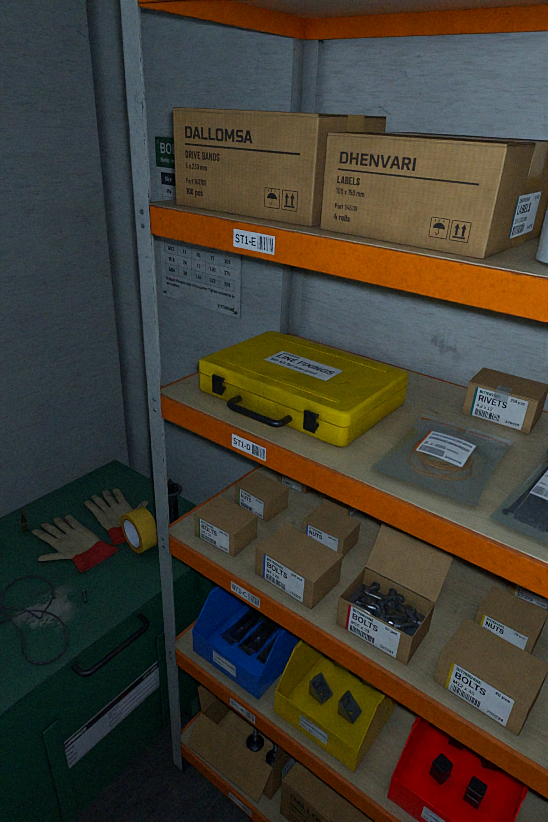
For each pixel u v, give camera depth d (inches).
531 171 26.43
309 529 47.14
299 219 31.18
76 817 59.16
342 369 40.95
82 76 58.24
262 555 43.16
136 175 35.10
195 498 75.79
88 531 60.64
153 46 53.95
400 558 40.78
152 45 53.99
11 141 54.72
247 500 50.98
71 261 63.96
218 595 54.86
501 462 35.44
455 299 25.45
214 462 70.52
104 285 68.53
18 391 63.85
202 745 58.04
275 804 56.66
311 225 30.96
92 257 65.97
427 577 39.63
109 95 59.75
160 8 32.73
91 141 61.29
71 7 55.21
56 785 51.44
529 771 32.37
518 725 33.30
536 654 38.85
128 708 57.09
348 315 50.95
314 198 30.37
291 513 51.42
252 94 49.16
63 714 49.45
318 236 28.87
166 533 47.74
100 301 68.80
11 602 52.37
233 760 56.26
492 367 44.42
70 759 52.22
